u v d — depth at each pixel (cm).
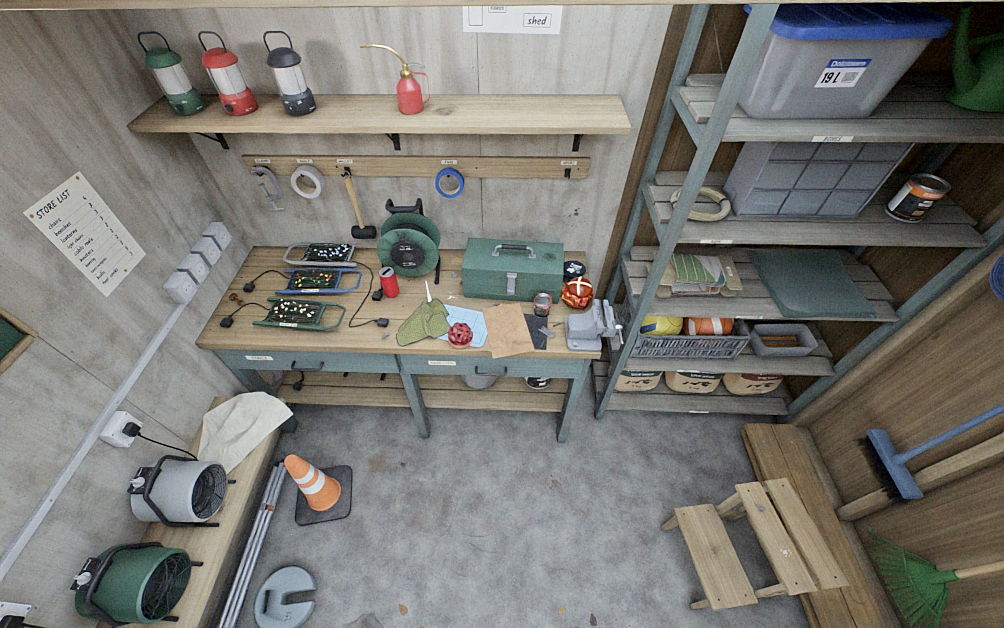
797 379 231.7
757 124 112.8
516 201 174.8
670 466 218.4
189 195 159.5
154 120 134.0
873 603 169.3
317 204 180.5
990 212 141.2
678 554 192.6
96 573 109.3
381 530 201.3
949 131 108.6
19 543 104.2
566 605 181.0
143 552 120.5
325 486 198.2
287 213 184.9
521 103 137.2
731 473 215.6
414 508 207.4
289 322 169.4
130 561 117.3
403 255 170.1
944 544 153.2
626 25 125.5
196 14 128.2
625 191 177.8
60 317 114.2
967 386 146.9
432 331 164.3
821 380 200.6
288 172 166.7
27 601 107.9
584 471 217.5
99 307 125.2
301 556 194.8
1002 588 135.2
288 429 230.1
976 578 142.7
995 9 124.9
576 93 141.0
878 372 181.5
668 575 187.4
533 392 221.7
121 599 112.0
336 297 177.8
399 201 177.4
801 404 213.6
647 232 193.8
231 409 171.5
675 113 152.2
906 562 154.1
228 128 131.4
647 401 228.5
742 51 95.1
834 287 171.4
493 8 123.6
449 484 214.5
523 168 160.9
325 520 202.7
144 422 141.9
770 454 208.9
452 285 181.1
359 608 181.6
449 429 233.7
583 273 175.7
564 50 131.3
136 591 112.3
